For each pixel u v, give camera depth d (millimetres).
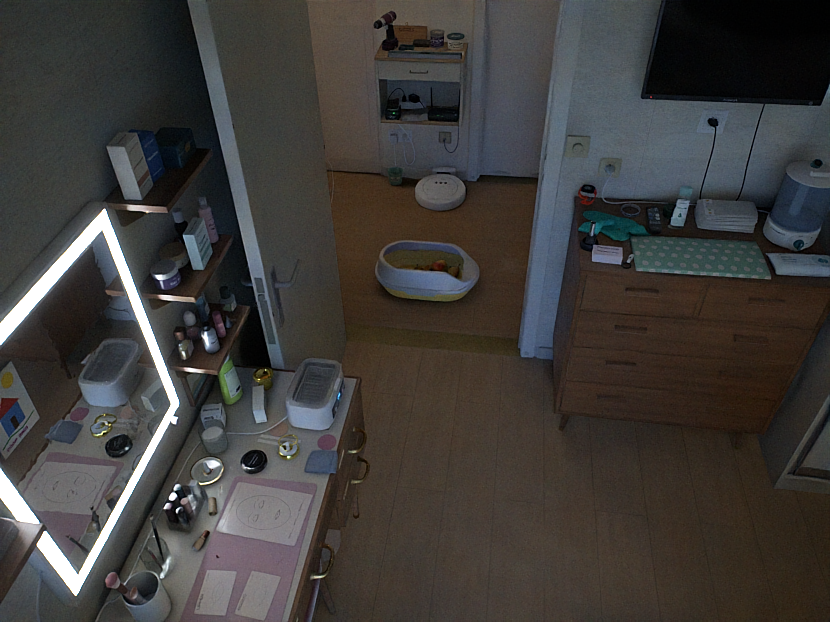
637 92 2249
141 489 1675
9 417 1133
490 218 4035
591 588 2289
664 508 2515
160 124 1619
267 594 1525
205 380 1975
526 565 2358
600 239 2310
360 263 3727
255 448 1843
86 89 1326
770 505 2513
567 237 2674
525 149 4242
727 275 2134
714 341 2308
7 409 1127
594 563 2357
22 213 1178
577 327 2363
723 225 2314
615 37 2144
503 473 2652
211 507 1684
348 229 3986
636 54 2168
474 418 2867
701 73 2064
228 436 1877
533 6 3671
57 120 1249
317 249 2504
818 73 2011
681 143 2342
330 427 1891
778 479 2524
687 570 2329
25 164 1175
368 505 2558
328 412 1844
